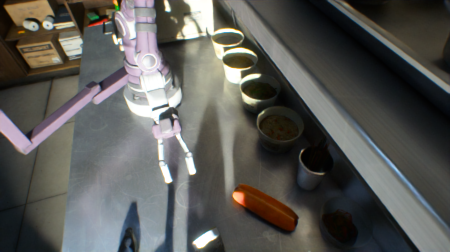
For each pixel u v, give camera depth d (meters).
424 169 0.096
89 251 0.515
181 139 0.522
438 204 0.087
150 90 0.512
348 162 0.550
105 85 0.668
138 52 0.475
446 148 0.102
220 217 0.556
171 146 0.687
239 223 0.546
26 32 2.022
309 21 0.175
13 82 2.217
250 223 0.546
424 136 0.107
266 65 0.834
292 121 0.681
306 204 0.572
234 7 0.224
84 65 0.944
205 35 1.062
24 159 1.702
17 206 1.484
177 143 0.693
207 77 0.883
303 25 0.171
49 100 2.087
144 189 0.604
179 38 1.019
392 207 0.102
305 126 0.682
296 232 0.532
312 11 0.184
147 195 0.593
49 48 2.139
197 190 0.599
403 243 0.447
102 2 2.436
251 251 0.509
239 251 0.509
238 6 0.214
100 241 0.527
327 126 0.131
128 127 0.735
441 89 0.107
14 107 2.039
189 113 0.768
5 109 2.026
